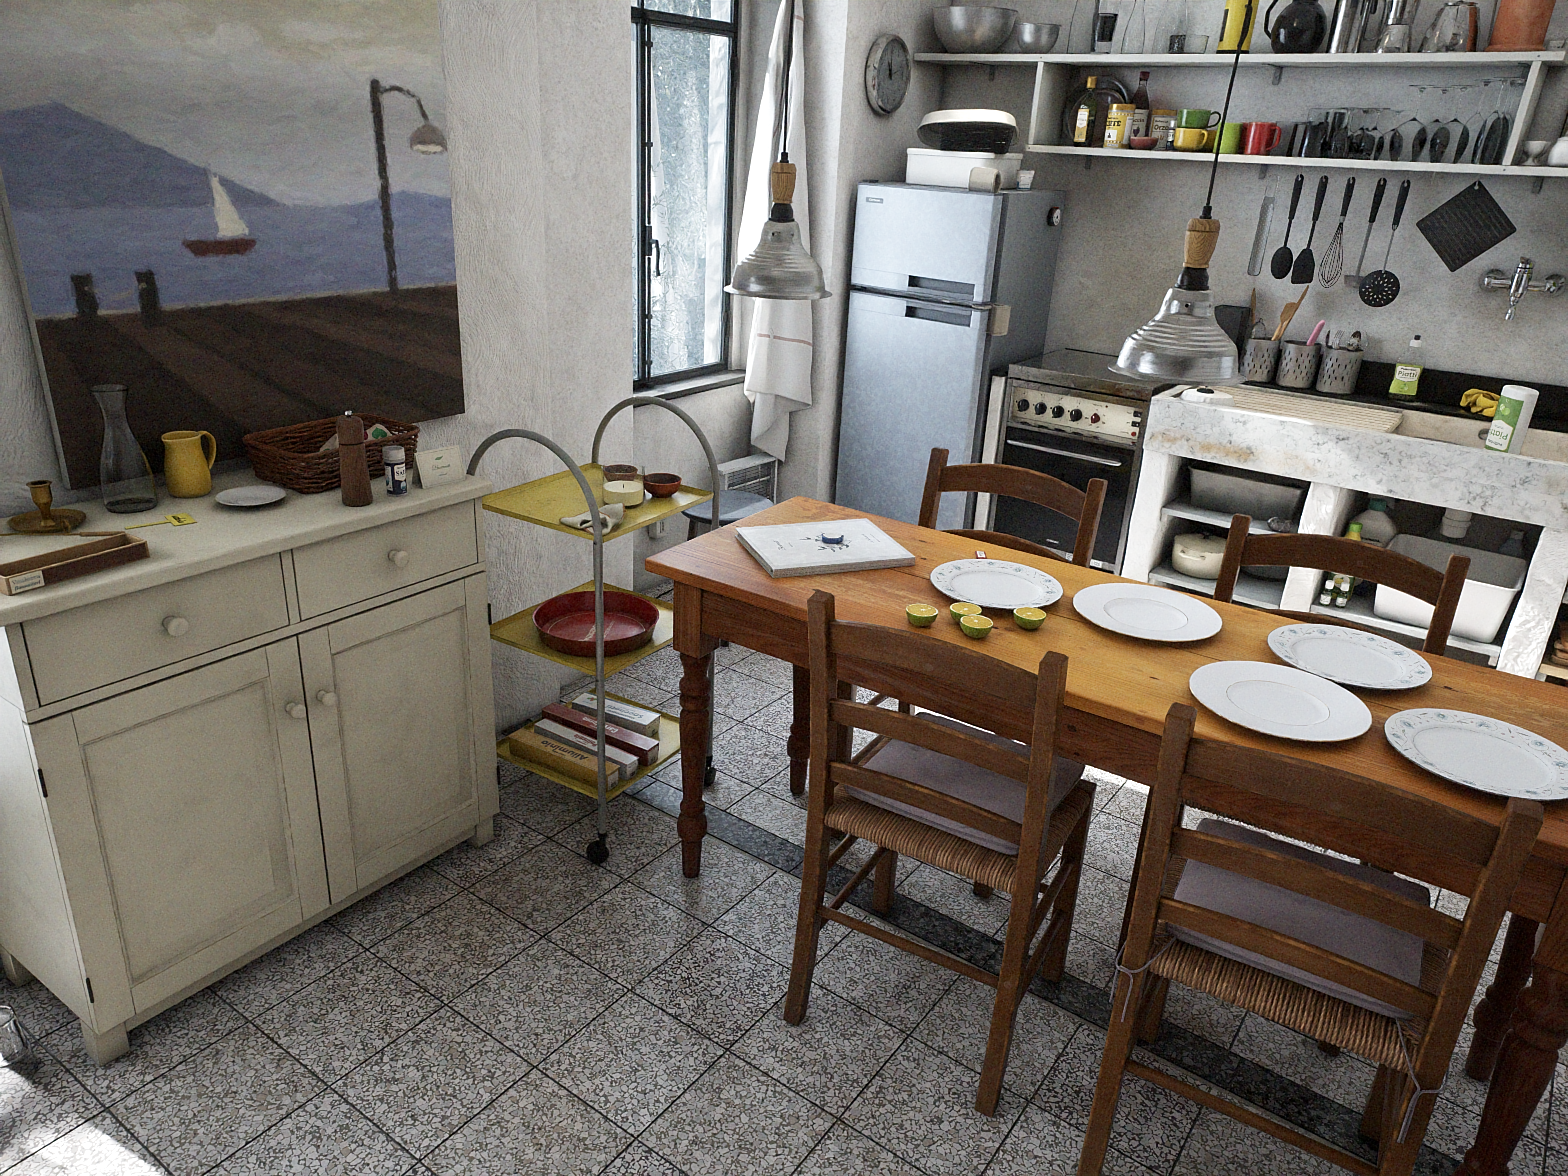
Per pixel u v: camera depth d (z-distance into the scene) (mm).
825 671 1899
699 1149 1910
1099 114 3938
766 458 4265
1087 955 2409
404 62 2355
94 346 2019
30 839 1888
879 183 3883
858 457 4226
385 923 2394
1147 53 3825
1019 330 4014
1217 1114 2038
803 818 2826
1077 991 2306
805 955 2144
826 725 1954
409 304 2514
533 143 2715
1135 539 3736
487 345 2756
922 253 3817
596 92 2917
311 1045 2081
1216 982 1688
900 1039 2159
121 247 2013
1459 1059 2198
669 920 2444
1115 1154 1946
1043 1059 2133
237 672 1993
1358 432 3244
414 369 2569
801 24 3749
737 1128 1952
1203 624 2077
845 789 2068
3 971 2227
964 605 2072
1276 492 3517
